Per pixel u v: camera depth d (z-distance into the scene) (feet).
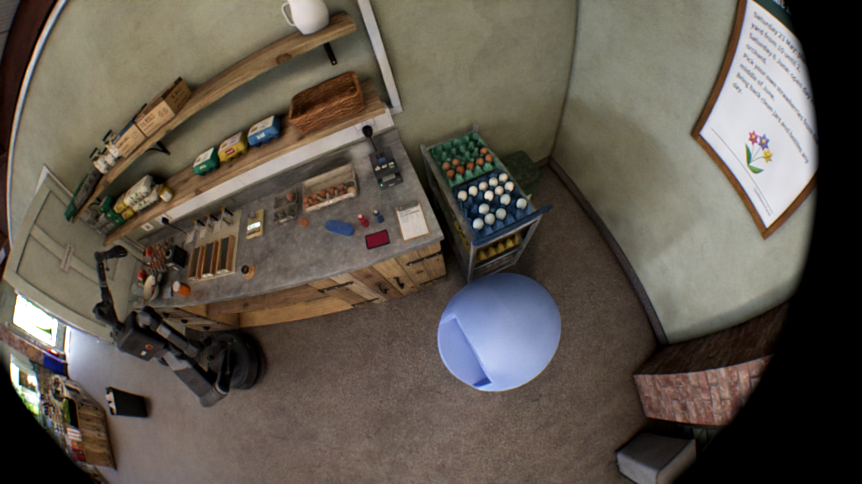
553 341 1.655
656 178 2.696
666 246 2.498
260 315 5.423
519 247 3.936
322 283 3.531
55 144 1.907
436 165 4.366
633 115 2.956
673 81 1.833
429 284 4.951
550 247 5.029
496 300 2.035
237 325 5.221
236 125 3.442
